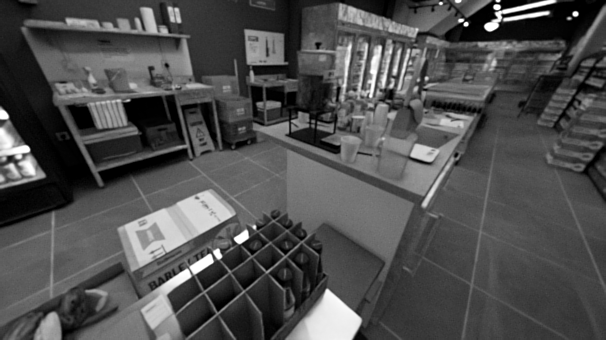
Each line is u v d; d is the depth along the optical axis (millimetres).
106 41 2151
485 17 9450
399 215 714
